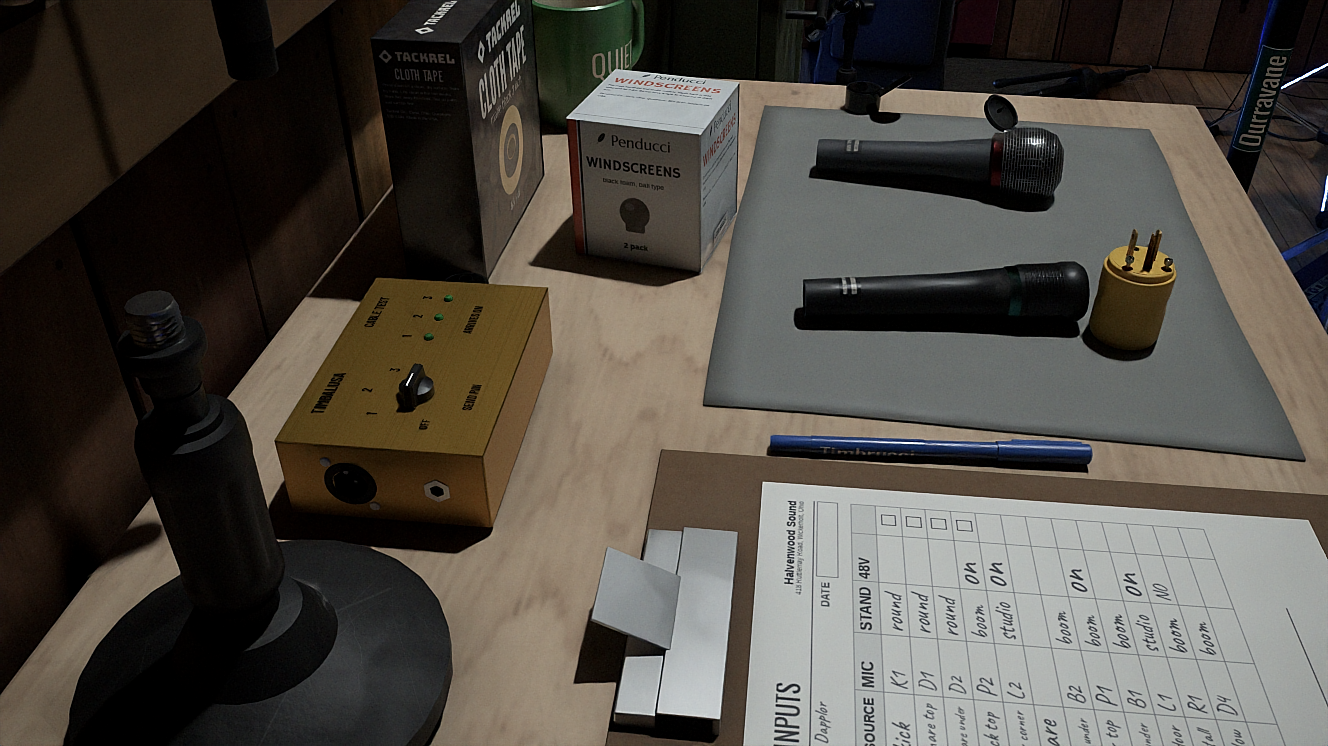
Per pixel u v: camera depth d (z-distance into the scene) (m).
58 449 0.486
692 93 0.698
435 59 0.618
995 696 0.437
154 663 0.415
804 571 0.492
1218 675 0.445
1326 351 0.634
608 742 0.422
